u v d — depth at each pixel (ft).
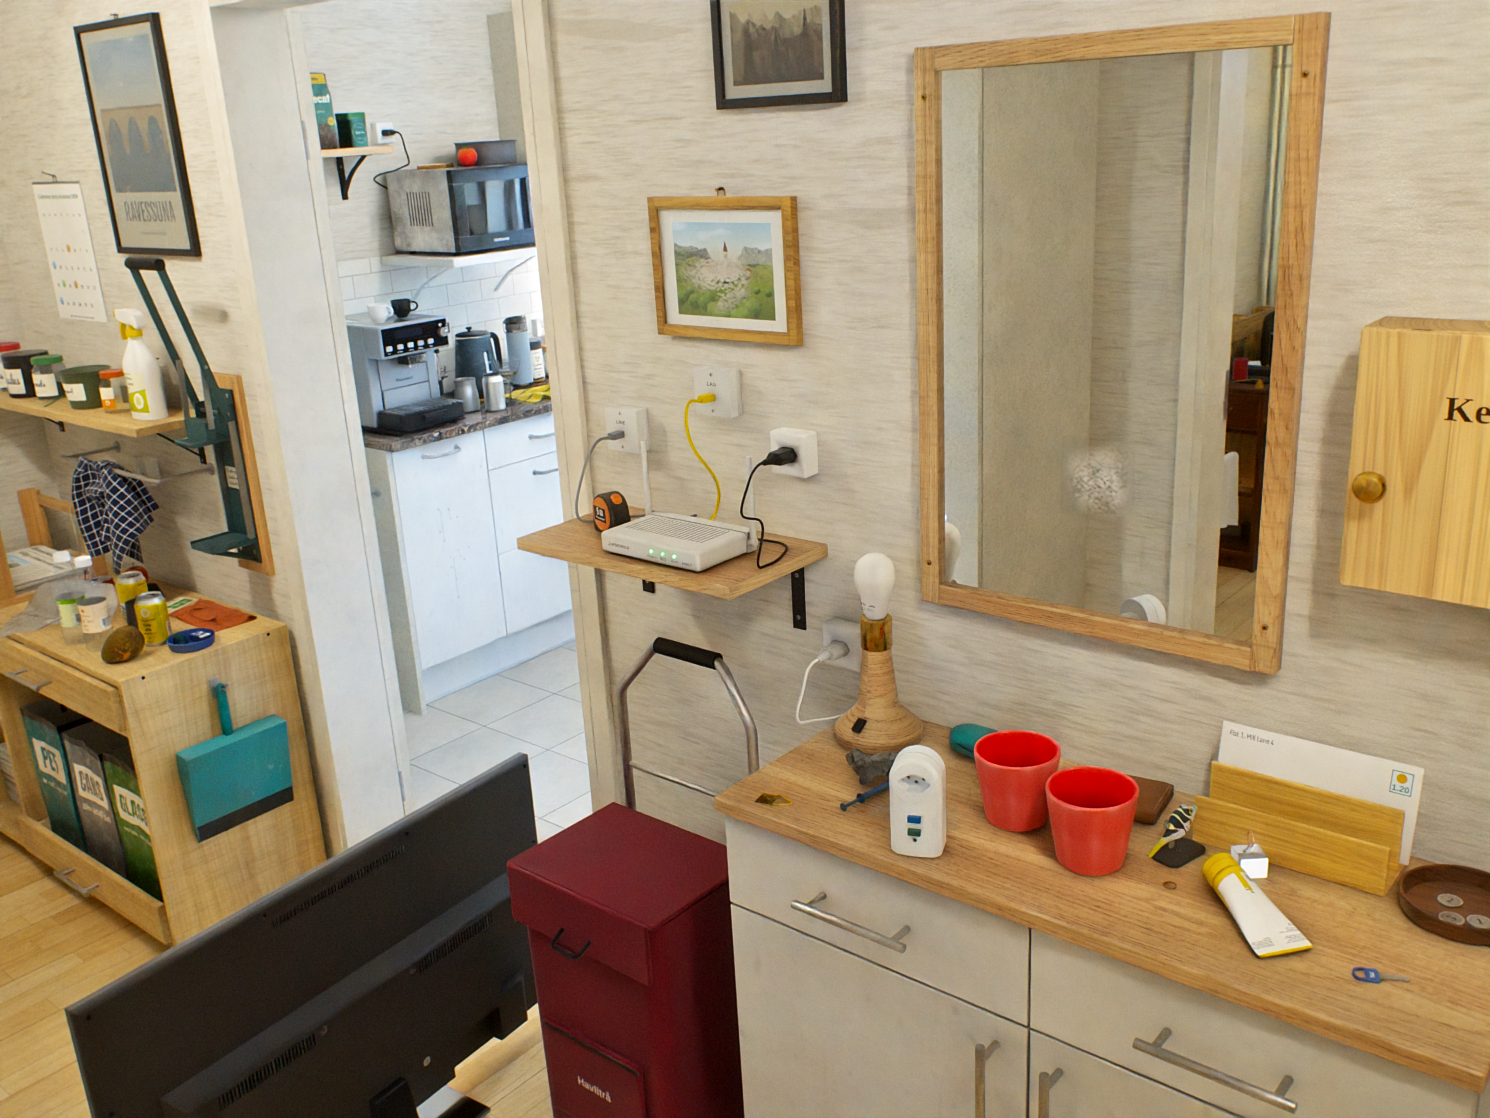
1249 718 5.486
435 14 14.807
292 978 7.399
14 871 11.658
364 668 10.536
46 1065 9.150
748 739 6.901
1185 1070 4.729
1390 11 4.469
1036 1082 5.191
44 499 12.026
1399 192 4.601
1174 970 4.597
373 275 14.712
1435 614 4.905
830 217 6.133
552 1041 7.289
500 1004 8.714
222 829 10.042
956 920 5.227
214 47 8.837
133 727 9.509
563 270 7.290
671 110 6.560
